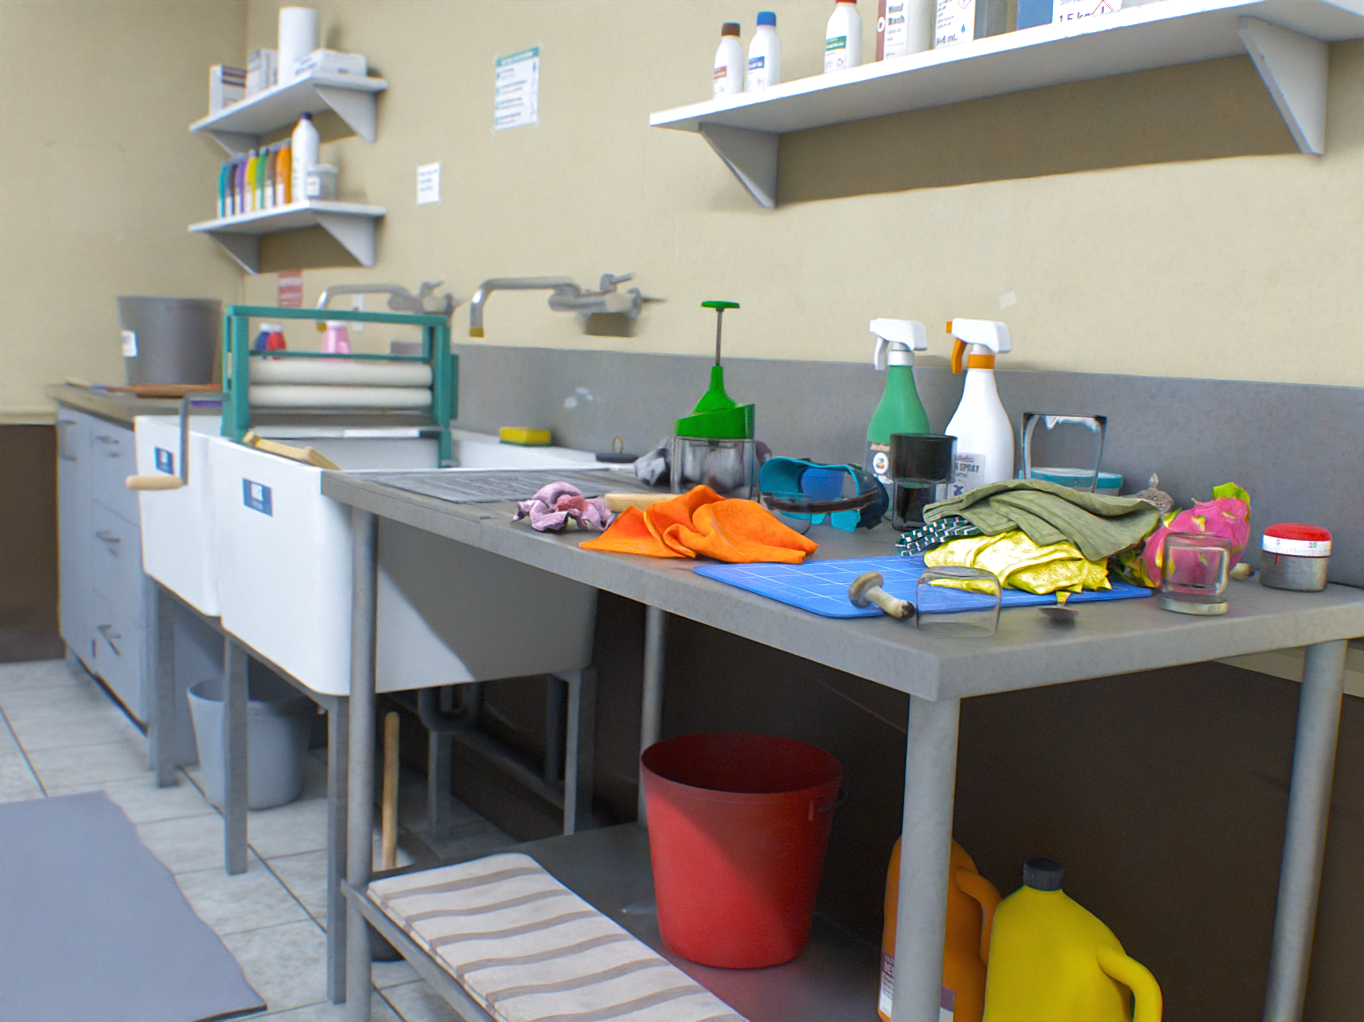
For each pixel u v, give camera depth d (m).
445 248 3.167
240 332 2.538
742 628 1.143
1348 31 1.296
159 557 2.976
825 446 2.015
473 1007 1.706
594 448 2.592
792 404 2.078
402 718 3.480
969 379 1.657
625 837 2.315
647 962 1.819
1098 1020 1.363
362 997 2.091
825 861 2.066
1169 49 1.430
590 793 2.410
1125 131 1.566
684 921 1.848
